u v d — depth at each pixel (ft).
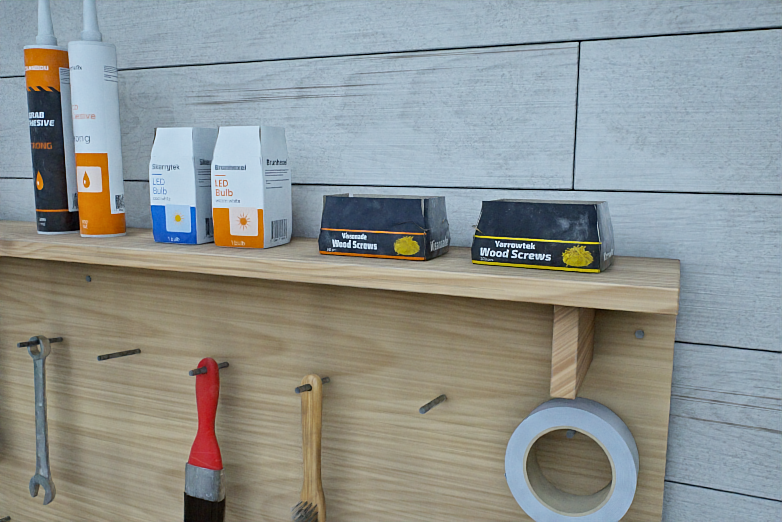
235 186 2.169
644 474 2.084
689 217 1.998
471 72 2.198
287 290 2.518
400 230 1.945
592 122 2.071
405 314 2.336
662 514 2.150
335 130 2.426
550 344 2.145
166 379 2.823
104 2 2.766
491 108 2.189
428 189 2.315
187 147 2.238
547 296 1.666
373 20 2.308
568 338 1.725
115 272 2.854
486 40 2.163
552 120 2.117
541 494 2.030
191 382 2.770
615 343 2.063
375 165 2.382
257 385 2.636
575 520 1.960
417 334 2.328
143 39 2.713
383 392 2.414
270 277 1.989
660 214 2.029
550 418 1.983
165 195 2.288
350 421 2.487
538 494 2.015
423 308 2.305
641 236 2.059
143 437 2.923
